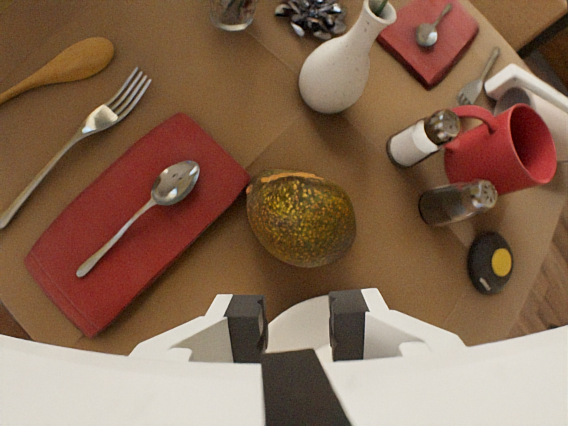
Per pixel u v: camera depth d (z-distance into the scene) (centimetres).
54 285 23.0
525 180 24.3
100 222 24.5
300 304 25.7
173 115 28.1
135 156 26.0
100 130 26.1
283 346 25.6
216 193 26.8
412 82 34.3
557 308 126.4
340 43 23.1
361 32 20.8
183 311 25.8
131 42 28.8
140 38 29.0
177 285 26.1
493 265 29.7
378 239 30.1
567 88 142.6
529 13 40.7
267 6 32.4
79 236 24.0
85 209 24.5
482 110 25.3
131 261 24.5
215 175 27.0
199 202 26.4
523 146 29.0
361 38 21.2
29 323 22.9
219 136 28.8
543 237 35.1
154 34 29.4
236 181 27.3
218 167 27.2
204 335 7.4
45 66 25.8
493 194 23.7
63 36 27.5
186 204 26.2
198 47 30.0
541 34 42.4
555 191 37.1
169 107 28.4
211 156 27.2
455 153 31.2
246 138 29.3
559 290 128.3
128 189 25.4
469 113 25.8
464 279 31.4
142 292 25.4
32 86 25.7
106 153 26.7
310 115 30.9
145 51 28.9
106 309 23.5
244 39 31.1
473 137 28.7
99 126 26.1
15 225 24.0
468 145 29.2
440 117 24.1
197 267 26.6
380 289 29.3
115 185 25.3
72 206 24.3
